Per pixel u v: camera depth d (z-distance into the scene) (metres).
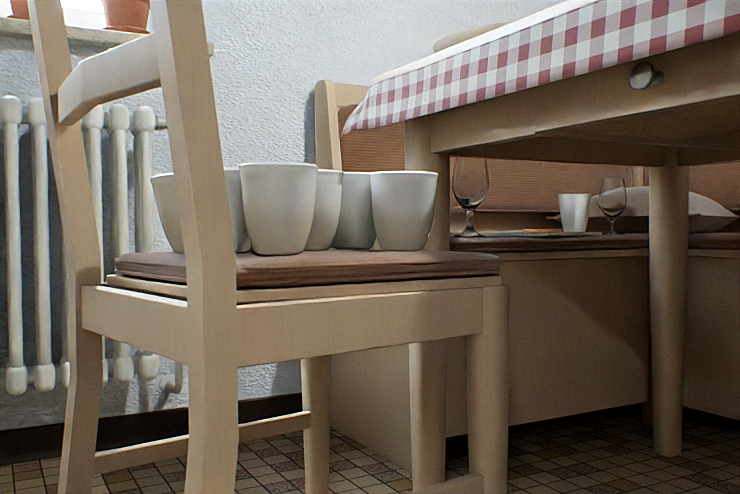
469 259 0.804
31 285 1.491
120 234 1.431
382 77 1.177
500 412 0.835
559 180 2.057
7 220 1.339
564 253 1.498
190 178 0.587
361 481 1.355
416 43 1.936
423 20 1.945
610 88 0.817
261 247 0.733
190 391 0.620
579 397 1.570
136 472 1.414
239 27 1.695
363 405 1.572
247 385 1.726
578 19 0.784
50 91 0.863
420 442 1.187
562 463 1.450
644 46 0.700
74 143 0.881
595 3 0.763
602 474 1.384
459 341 1.408
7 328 1.471
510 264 1.467
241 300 0.657
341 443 1.595
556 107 0.895
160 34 0.588
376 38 1.876
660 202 1.469
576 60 0.782
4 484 1.353
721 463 1.443
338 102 1.776
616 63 0.730
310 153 1.792
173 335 0.661
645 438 1.617
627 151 1.405
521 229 2.080
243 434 1.048
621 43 0.726
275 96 1.743
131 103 1.580
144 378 1.470
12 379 1.348
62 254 1.426
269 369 1.753
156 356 1.485
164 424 1.616
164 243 1.622
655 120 0.863
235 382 0.617
